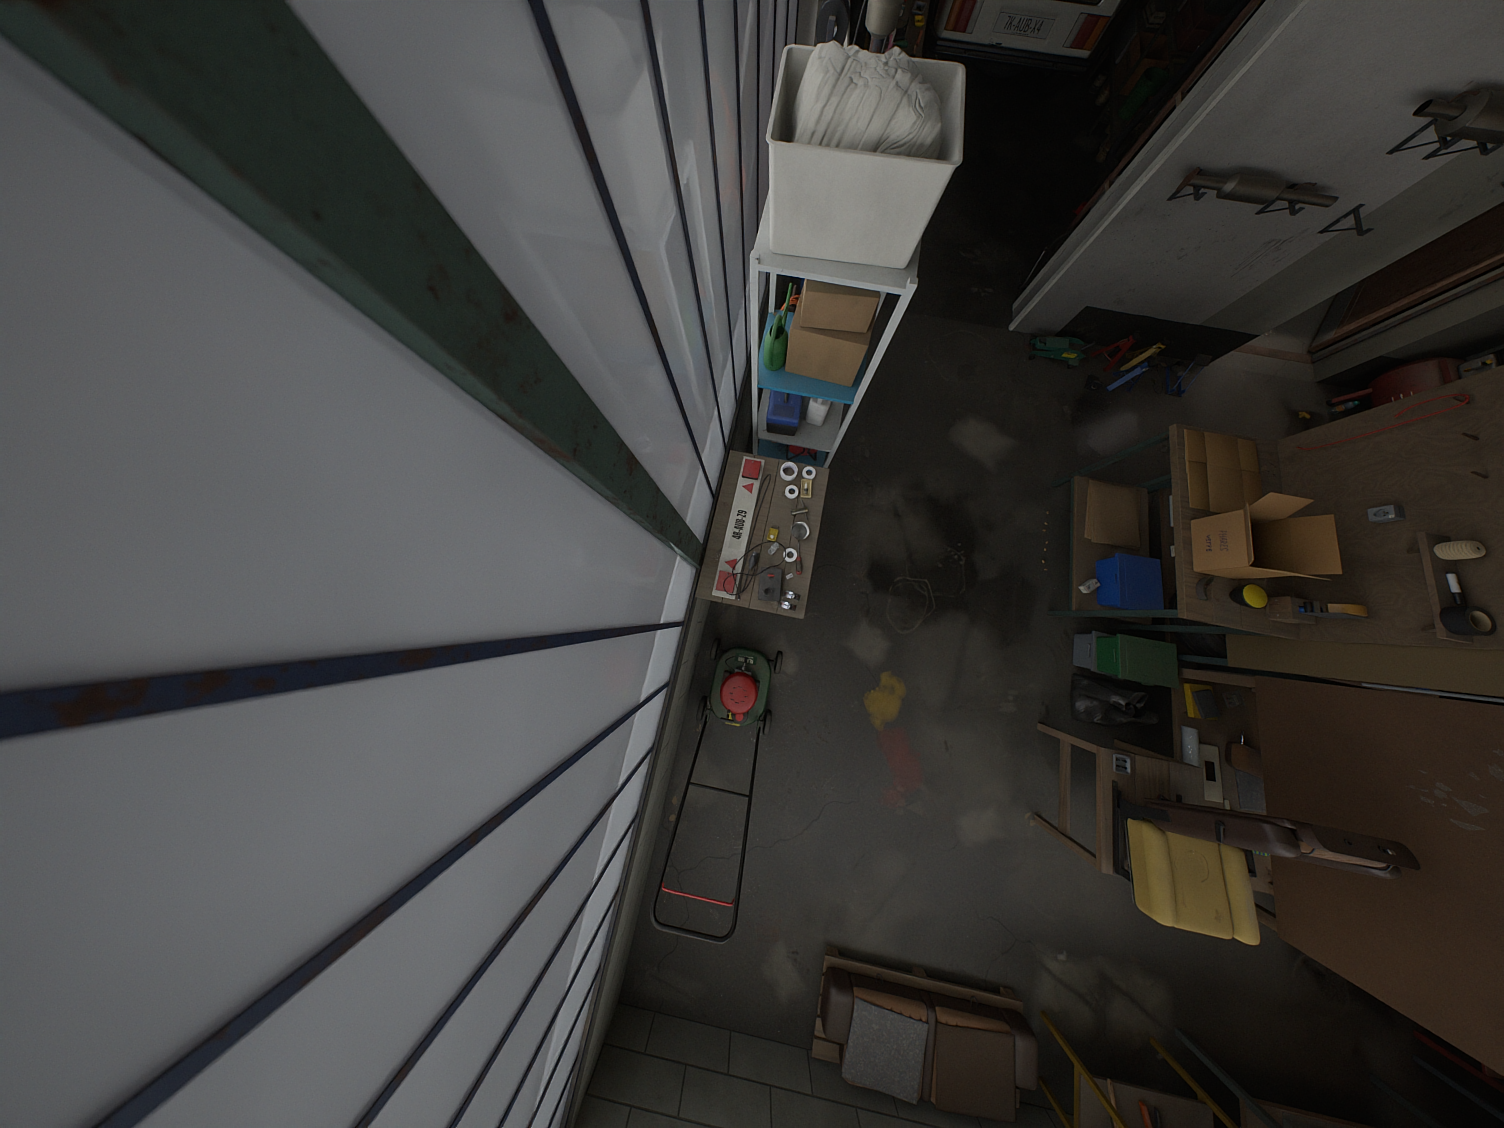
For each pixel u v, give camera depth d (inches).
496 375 15.44
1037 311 112.37
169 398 8.42
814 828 88.58
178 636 9.27
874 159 32.77
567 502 25.18
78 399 7.36
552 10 16.30
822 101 32.25
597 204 22.00
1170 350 116.14
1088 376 116.54
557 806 33.36
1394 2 54.52
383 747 15.38
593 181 21.24
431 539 15.64
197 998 11.05
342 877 14.75
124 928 9.35
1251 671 86.86
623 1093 66.50
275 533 10.69
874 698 95.16
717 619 99.27
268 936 12.58
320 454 11.35
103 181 7.17
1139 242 89.92
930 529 105.29
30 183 6.53
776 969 82.43
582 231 21.17
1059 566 103.20
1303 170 72.83
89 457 7.60
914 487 108.08
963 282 124.52
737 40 38.72
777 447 105.42
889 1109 71.97
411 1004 20.03
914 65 33.23
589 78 19.31
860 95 31.30
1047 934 84.26
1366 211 76.71
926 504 106.94
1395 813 54.26
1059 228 129.98
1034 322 116.11
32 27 5.90
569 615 28.56
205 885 10.72
